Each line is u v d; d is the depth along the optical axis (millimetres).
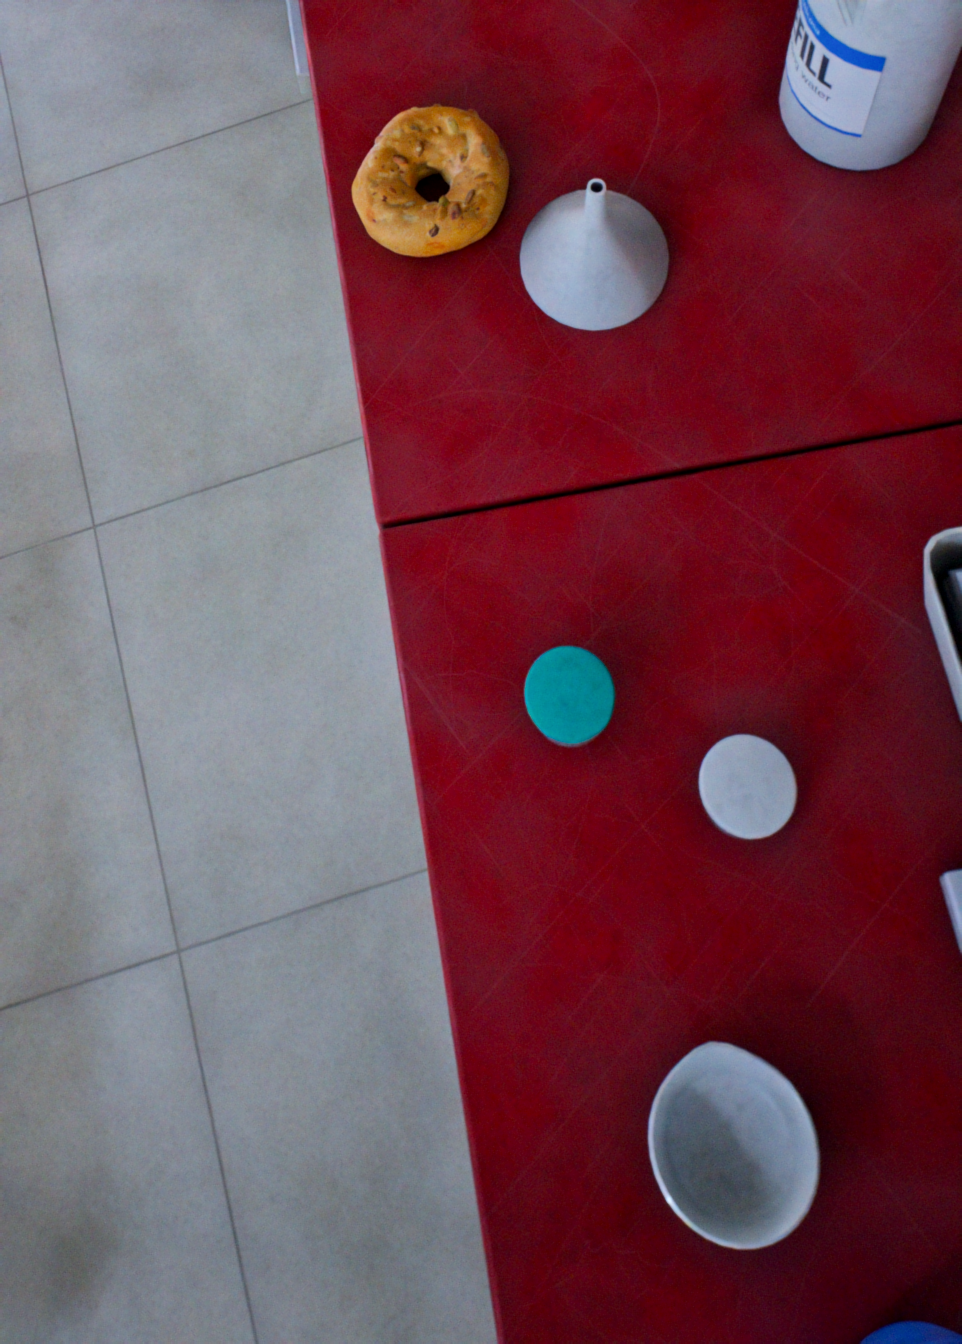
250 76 2015
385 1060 1482
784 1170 627
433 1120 1453
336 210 866
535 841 703
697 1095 644
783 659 720
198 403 1821
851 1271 613
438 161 849
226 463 1781
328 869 1567
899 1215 619
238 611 1702
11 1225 1473
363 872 1560
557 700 704
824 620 725
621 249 792
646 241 805
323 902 1554
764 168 834
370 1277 1406
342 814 1589
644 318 807
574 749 718
